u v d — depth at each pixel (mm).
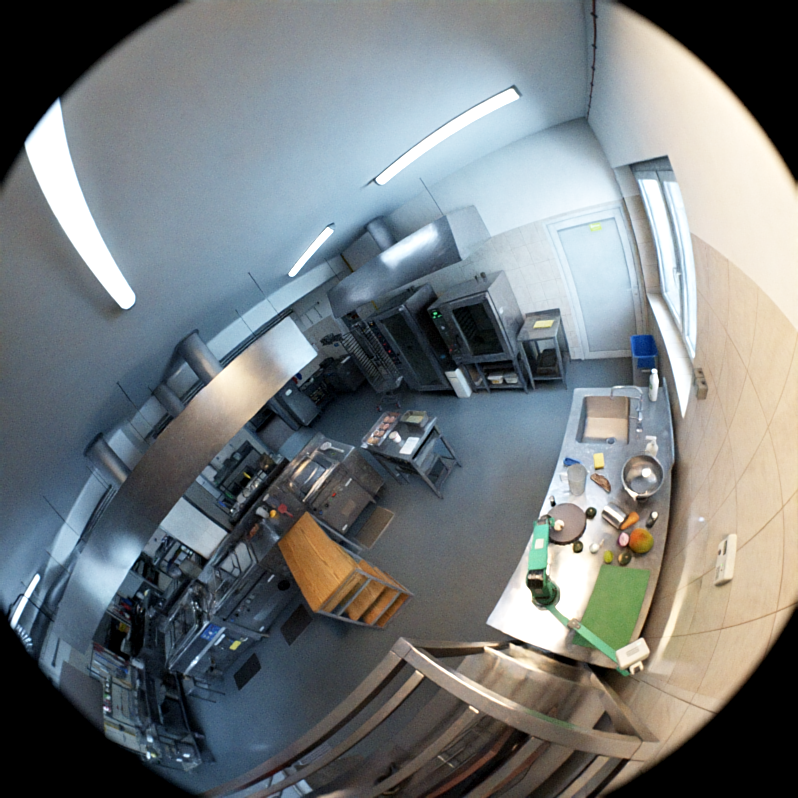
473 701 208
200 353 2007
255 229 1172
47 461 500
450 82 519
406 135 978
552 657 889
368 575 1687
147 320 988
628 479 1074
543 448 2590
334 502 2912
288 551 2032
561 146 1444
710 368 512
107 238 316
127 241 413
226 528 2803
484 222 2699
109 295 518
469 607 1690
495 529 2199
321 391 7521
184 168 367
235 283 1819
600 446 1391
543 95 670
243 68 159
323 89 380
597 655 503
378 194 1990
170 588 2362
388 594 1939
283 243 1779
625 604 612
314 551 1893
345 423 5885
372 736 809
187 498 2482
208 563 2374
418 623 1762
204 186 518
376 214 2846
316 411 6866
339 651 1747
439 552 2318
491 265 3103
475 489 2718
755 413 196
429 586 2050
